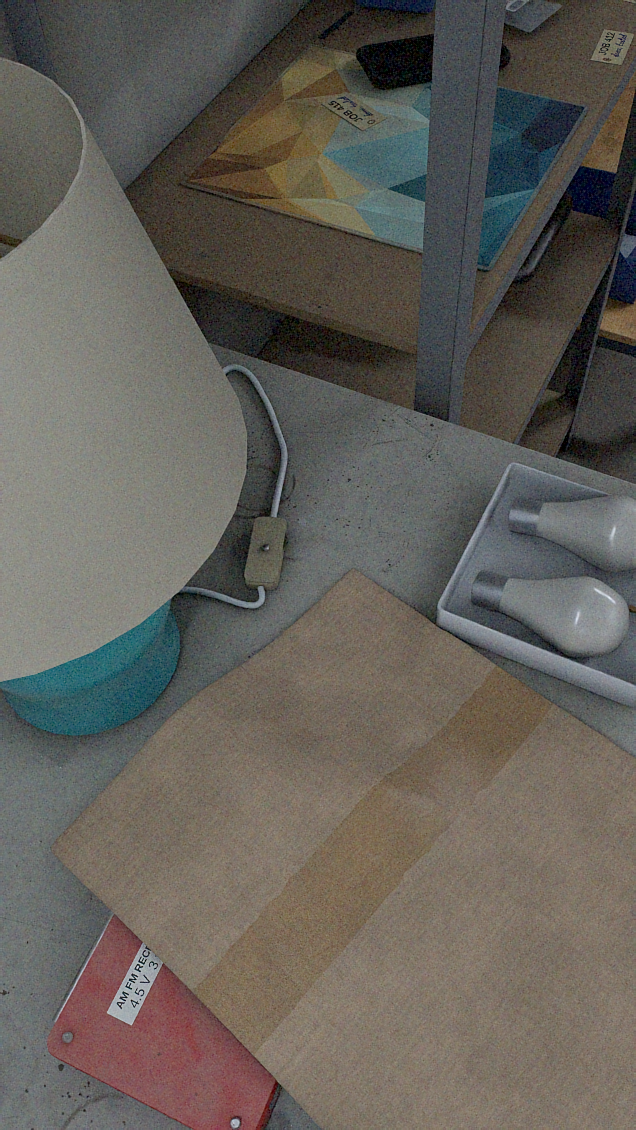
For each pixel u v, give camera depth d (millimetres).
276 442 811
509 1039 529
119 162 964
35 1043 558
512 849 598
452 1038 528
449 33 614
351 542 750
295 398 839
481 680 673
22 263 350
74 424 393
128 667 609
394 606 709
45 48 774
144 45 936
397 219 937
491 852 593
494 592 683
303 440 811
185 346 455
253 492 782
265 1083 508
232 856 568
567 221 1559
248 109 1055
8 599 420
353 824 577
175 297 459
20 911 601
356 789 590
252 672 667
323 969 536
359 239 926
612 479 775
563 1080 520
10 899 605
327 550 747
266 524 747
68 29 835
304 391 843
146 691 663
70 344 378
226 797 588
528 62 1090
